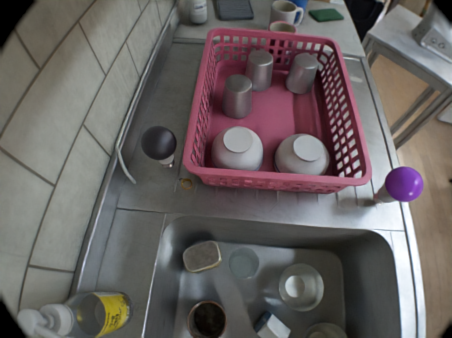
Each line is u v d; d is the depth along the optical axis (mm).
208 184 432
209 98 495
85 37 292
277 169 450
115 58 379
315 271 516
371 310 425
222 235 532
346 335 491
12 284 201
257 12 721
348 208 431
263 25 686
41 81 230
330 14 723
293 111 530
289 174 348
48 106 247
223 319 505
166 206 423
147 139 361
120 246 388
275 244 571
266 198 436
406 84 1835
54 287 272
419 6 1845
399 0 2080
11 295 197
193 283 543
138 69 475
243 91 455
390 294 382
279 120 517
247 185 423
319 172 418
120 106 419
